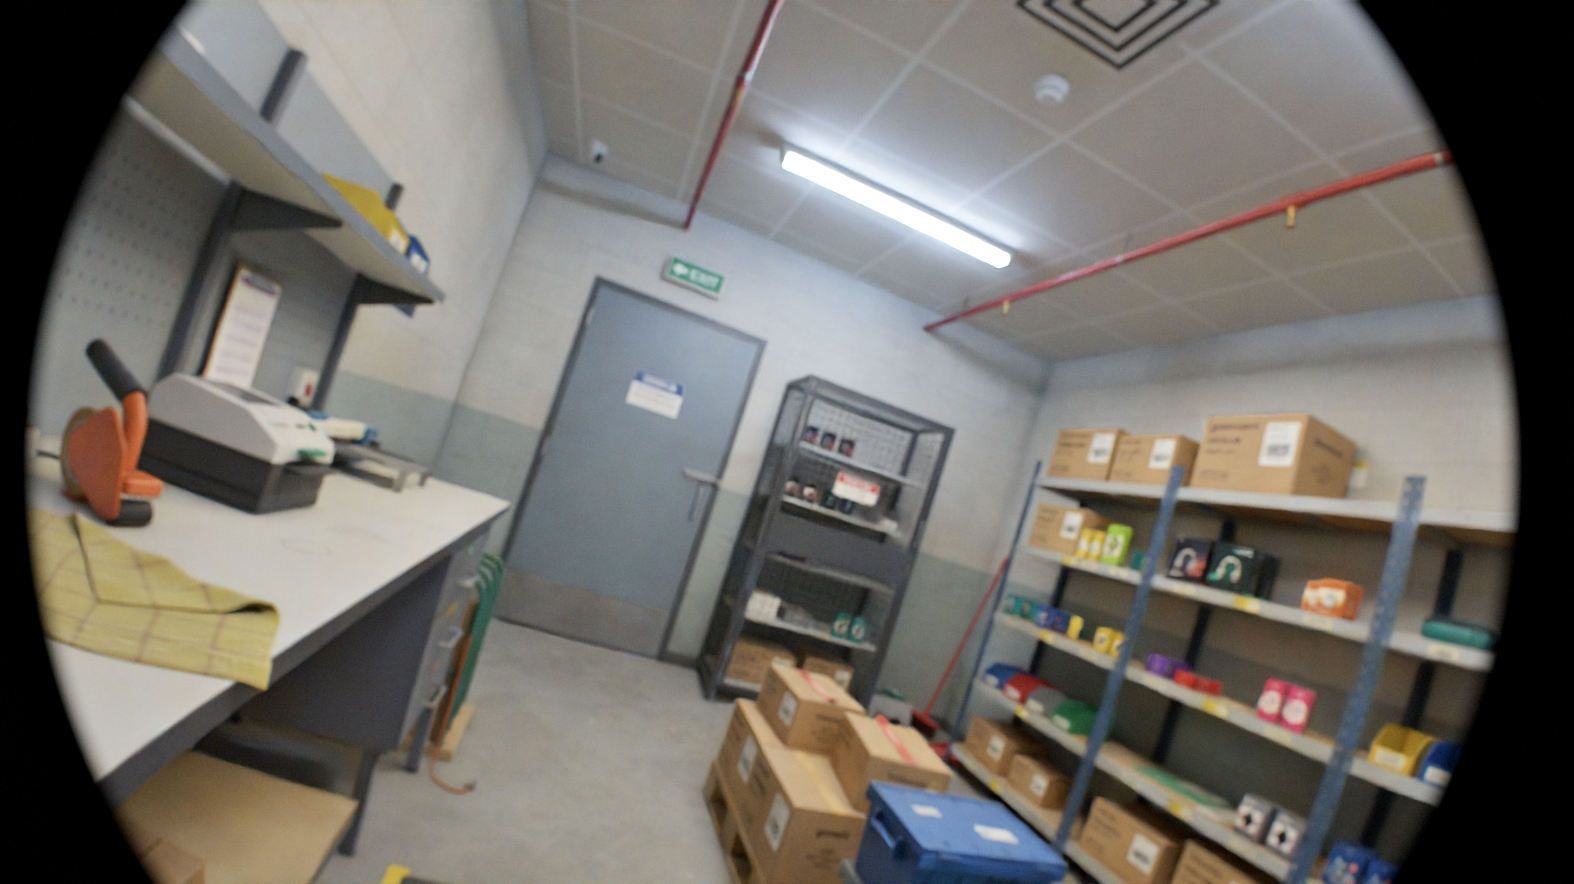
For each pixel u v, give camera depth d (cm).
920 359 430.0
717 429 396.5
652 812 217.5
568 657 346.1
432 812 174.3
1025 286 348.8
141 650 43.0
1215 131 186.7
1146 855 228.7
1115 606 333.9
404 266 150.6
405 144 183.7
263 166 92.9
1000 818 158.1
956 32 187.1
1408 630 195.8
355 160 155.6
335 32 125.6
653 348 385.3
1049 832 272.7
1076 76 187.6
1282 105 164.5
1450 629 158.6
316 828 123.9
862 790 181.0
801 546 358.2
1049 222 277.2
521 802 196.3
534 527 371.7
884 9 187.3
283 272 141.4
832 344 414.3
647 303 383.5
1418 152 151.9
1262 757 233.2
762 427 404.6
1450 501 193.1
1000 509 449.0
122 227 85.1
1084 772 267.0
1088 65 181.2
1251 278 259.0
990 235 306.8
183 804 110.8
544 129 338.2
